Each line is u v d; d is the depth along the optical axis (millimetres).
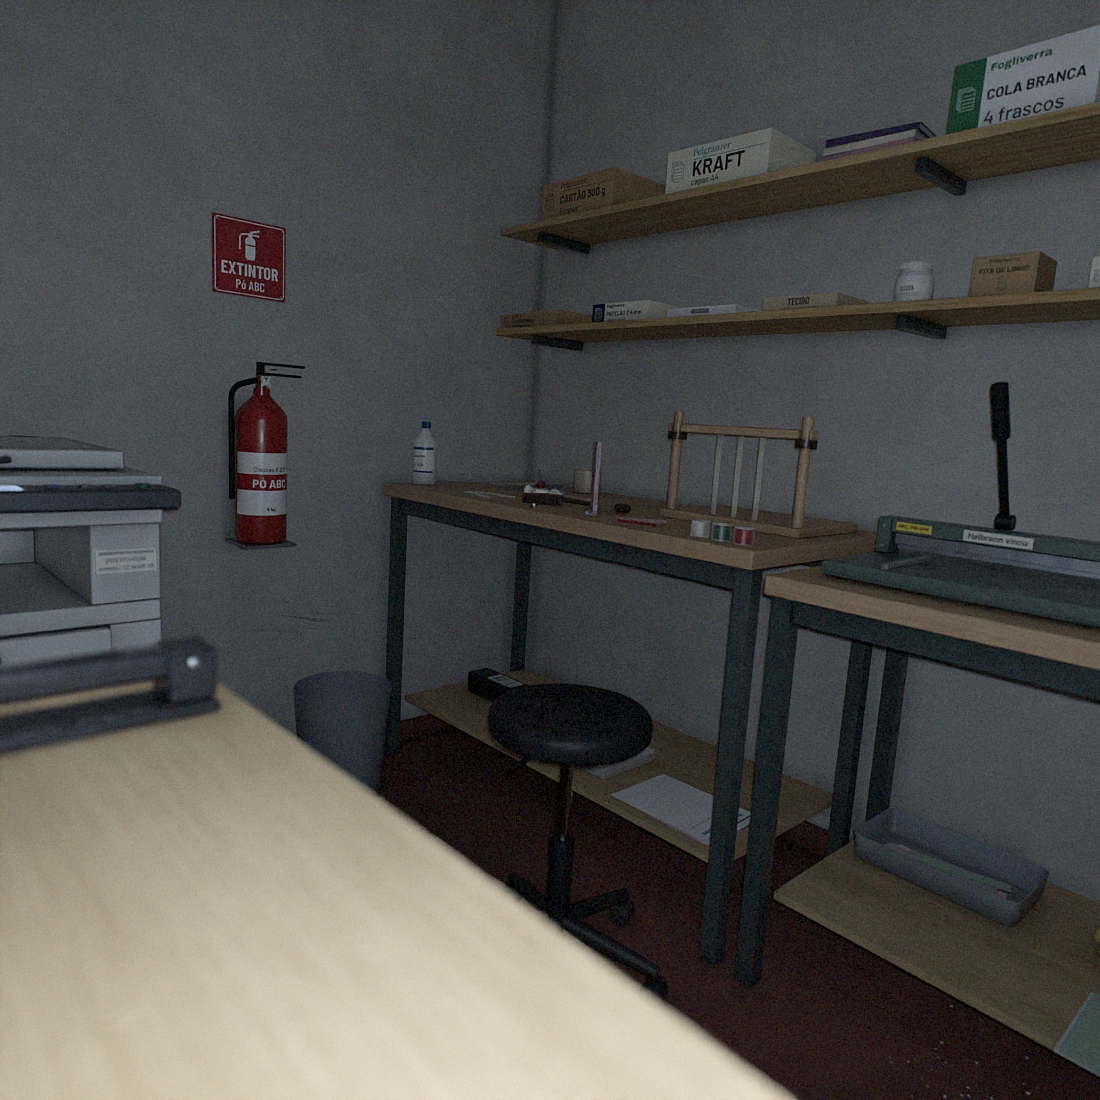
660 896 1949
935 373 1902
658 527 1833
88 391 1970
